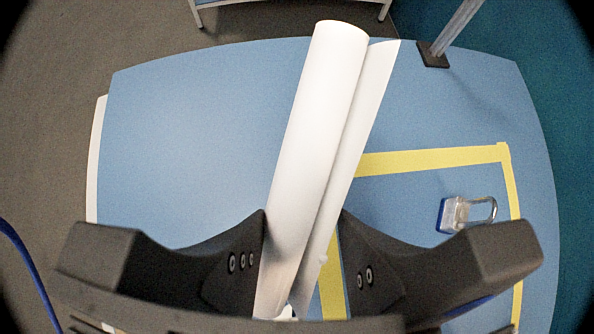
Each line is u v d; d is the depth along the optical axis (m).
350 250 0.113
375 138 0.367
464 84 0.404
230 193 0.339
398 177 0.356
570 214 0.409
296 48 0.396
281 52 0.393
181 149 0.349
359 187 0.350
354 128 0.138
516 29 0.519
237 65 0.384
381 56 0.117
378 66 0.119
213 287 0.063
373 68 0.124
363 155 0.360
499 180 0.365
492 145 0.379
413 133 0.372
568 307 0.322
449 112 0.386
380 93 0.114
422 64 0.405
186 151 0.349
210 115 0.363
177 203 0.332
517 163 0.376
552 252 0.338
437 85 0.397
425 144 0.370
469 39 0.801
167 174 0.340
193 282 0.053
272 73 0.382
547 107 0.485
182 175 0.341
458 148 0.372
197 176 0.342
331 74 0.117
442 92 0.395
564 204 0.441
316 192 0.135
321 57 0.117
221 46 0.392
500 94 0.409
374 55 0.123
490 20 0.634
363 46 0.118
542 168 0.379
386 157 0.361
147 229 0.321
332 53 0.115
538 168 0.378
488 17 0.638
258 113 0.366
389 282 0.063
